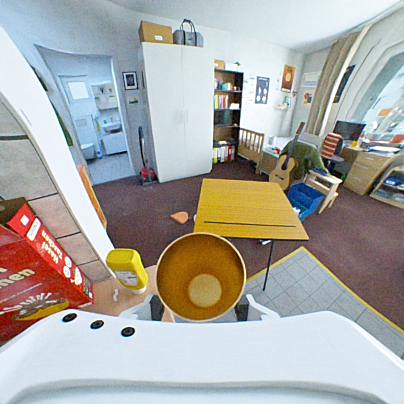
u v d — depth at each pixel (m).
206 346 0.069
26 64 0.216
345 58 2.360
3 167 0.191
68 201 0.264
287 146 2.168
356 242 1.552
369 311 0.994
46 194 0.237
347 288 1.138
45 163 0.211
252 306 0.114
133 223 1.912
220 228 0.804
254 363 0.057
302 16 1.827
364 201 2.253
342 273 1.261
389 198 2.198
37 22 1.503
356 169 2.374
